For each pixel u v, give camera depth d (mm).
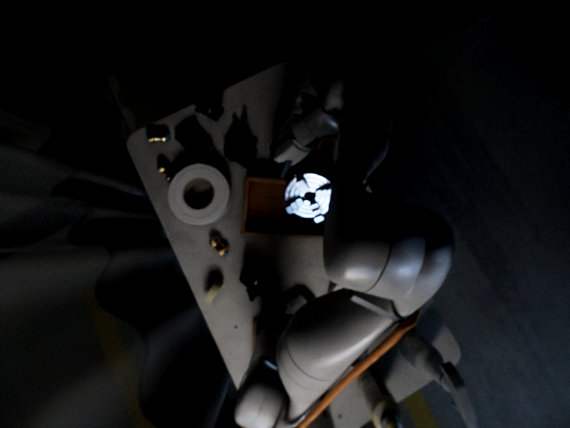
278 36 1818
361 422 838
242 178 931
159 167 897
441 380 668
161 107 1719
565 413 1551
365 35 1843
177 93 1736
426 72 1821
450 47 1854
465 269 1645
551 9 1925
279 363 437
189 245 894
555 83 1844
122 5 1808
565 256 1679
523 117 1800
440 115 1781
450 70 1829
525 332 1606
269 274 890
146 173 922
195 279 879
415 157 1734
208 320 863
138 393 848
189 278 879
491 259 1660
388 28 1857
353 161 359
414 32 1865
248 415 522
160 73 1751
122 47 1766
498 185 1728
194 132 920
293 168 943
